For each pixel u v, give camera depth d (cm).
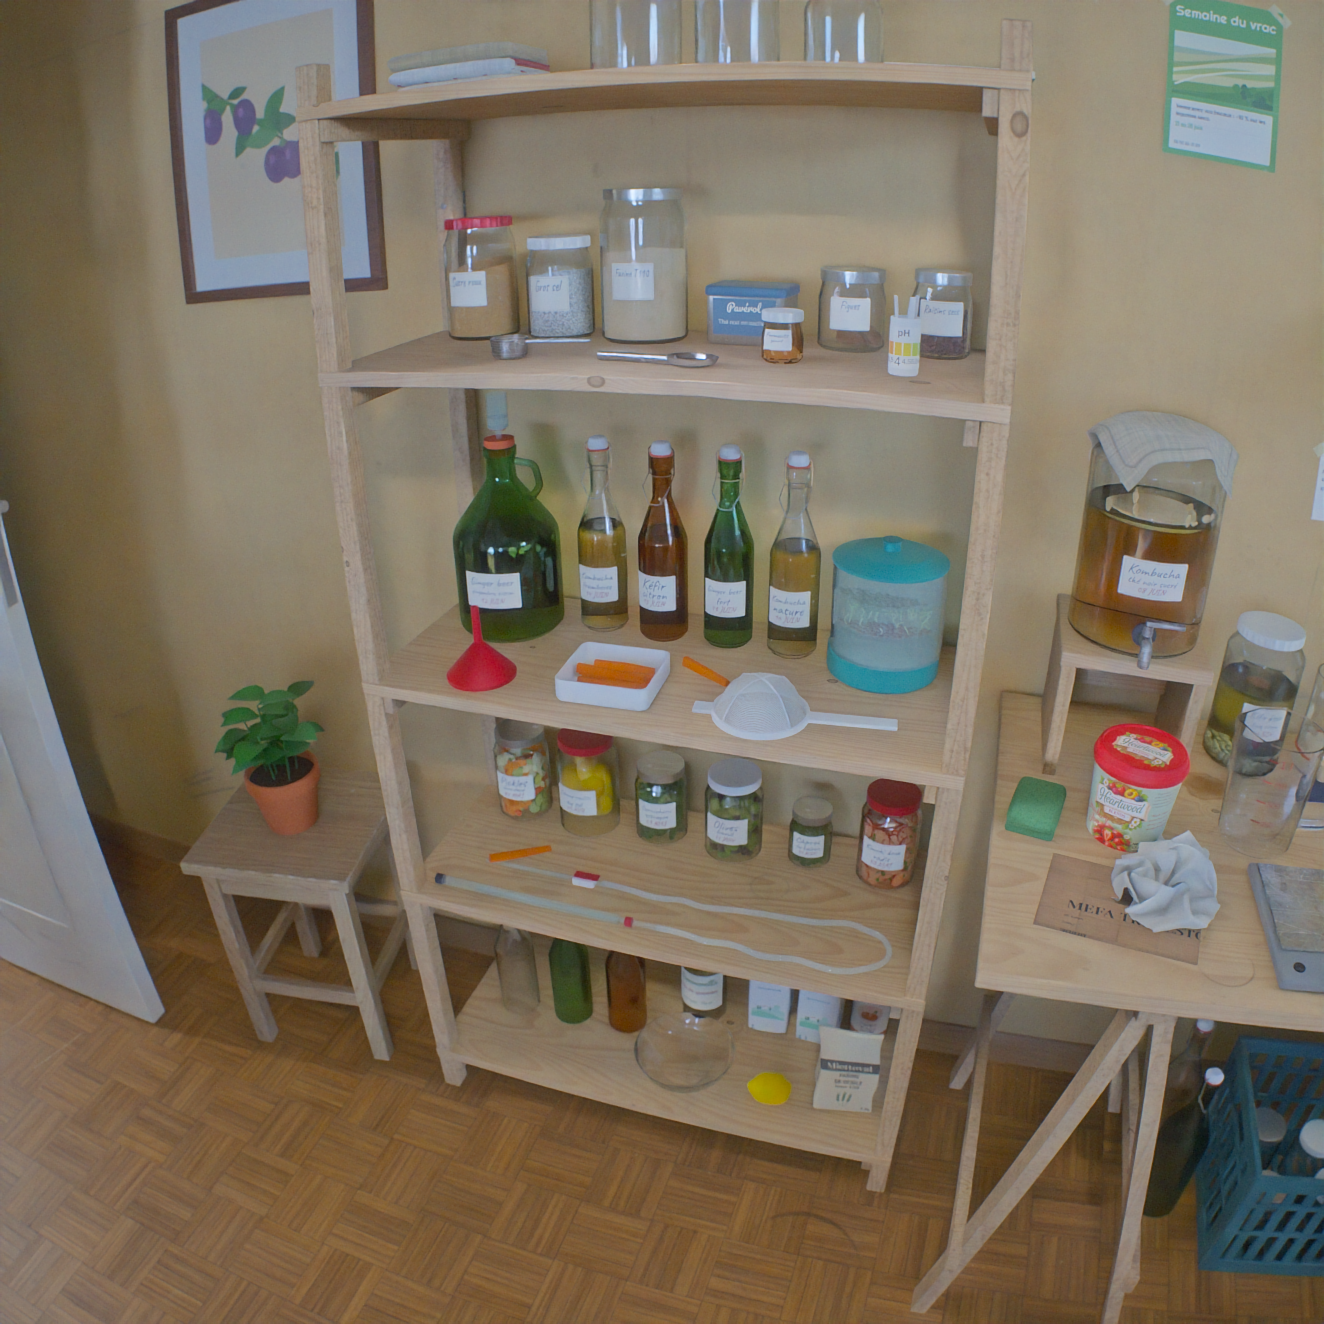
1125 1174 131.0
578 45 119.7
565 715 125.7
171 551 183.0
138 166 146.8
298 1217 144.8
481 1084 172.7
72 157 149.6
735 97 105.1
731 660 138.4
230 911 164.9
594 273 134.3
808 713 123.9
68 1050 171.9
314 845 162.1
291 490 167.1
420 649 142.6
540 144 127.7
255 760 156.7
